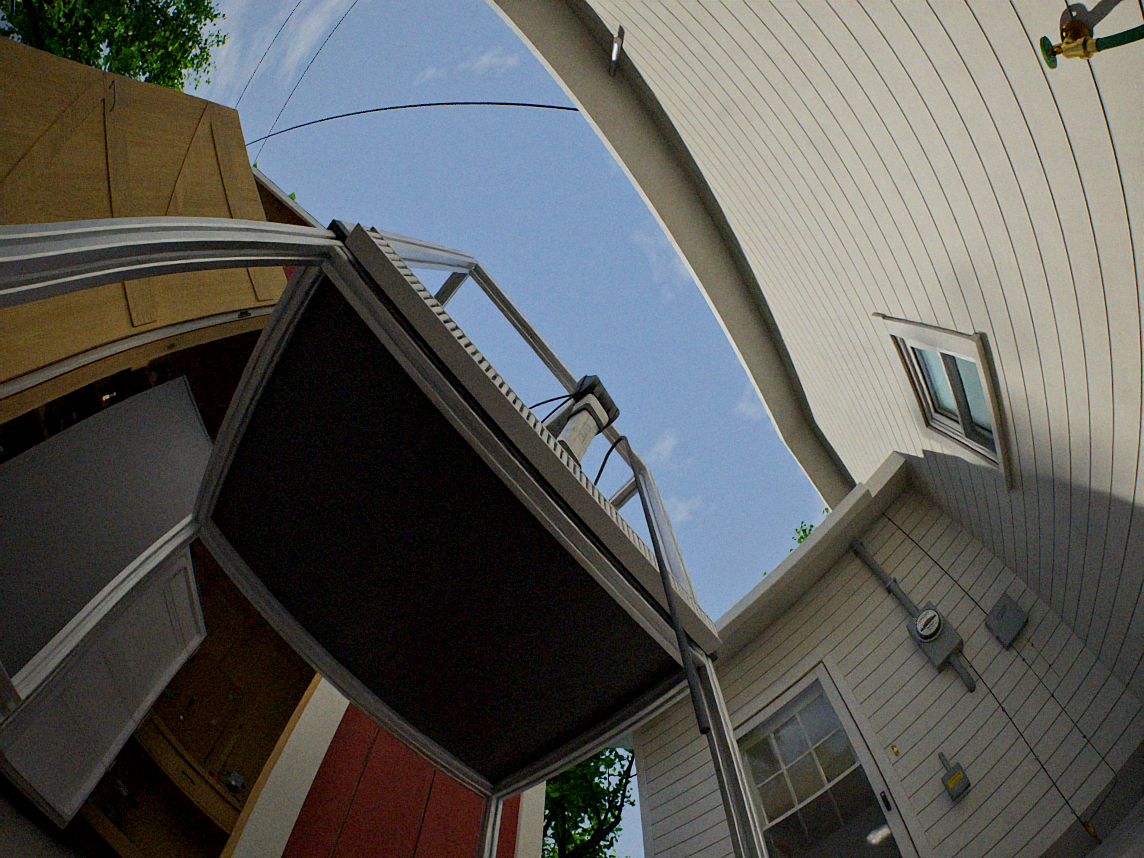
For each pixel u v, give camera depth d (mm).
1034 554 1191
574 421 806
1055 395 748
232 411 497
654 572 564
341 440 541
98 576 587
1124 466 455
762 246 2512
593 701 678
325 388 519
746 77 1358
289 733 731
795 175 1612
